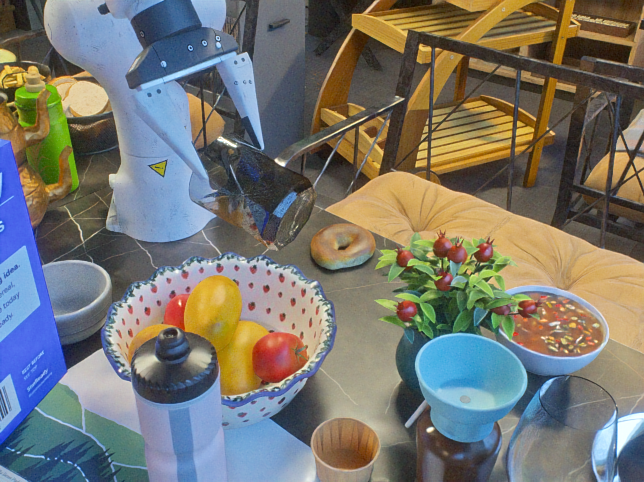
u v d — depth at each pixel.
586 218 1.995
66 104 1.281
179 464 0.614
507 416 0.819
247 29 2.175
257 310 0.933
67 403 0.821
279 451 0.769
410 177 1.807
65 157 1.136
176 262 1.063
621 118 2.287
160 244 1.102
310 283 0.882
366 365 0.885
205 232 1.134
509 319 0.754
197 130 2.217
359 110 2.717
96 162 1.329
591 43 3.699
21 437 0.779
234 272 0.925
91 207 1.192
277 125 2.773
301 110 2.872
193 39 0.693
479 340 0.658
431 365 0.657
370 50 3.879
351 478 0.710
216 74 2.581
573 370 0.831
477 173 2.910
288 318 0.910
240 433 0.788
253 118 0.740
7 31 4.329
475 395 0.645
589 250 1.578
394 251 0.824
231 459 0.757
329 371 0.874
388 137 1.980
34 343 0.790
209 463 0.624
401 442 0.784
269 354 0.761
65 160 1.138
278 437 0.785
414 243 0.829
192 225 1.122
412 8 2.698
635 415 0.808
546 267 1.542
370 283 1.028
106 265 1.053
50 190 1.145
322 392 0.844
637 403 0.842
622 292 1.444
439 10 2.721
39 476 0.737
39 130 1.088
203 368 0.575
